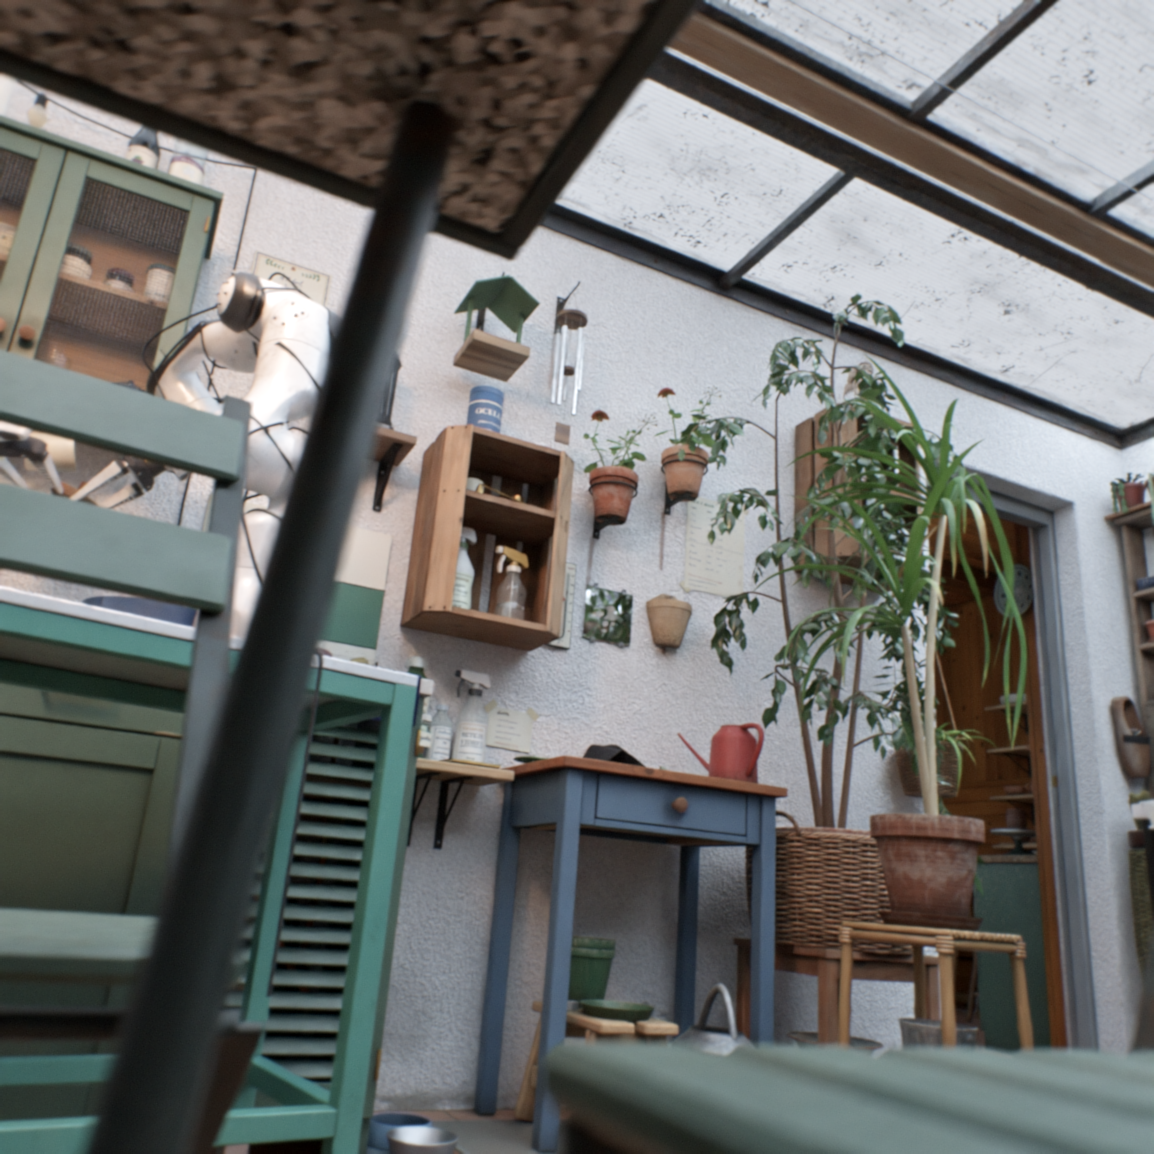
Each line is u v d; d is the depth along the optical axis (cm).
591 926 244.0
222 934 18.7
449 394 263.8
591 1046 17.6
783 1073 17.7
